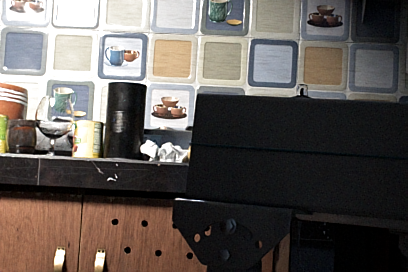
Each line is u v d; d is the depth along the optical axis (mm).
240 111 1846
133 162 2904
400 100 3573
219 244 1793
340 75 3590
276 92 3591
